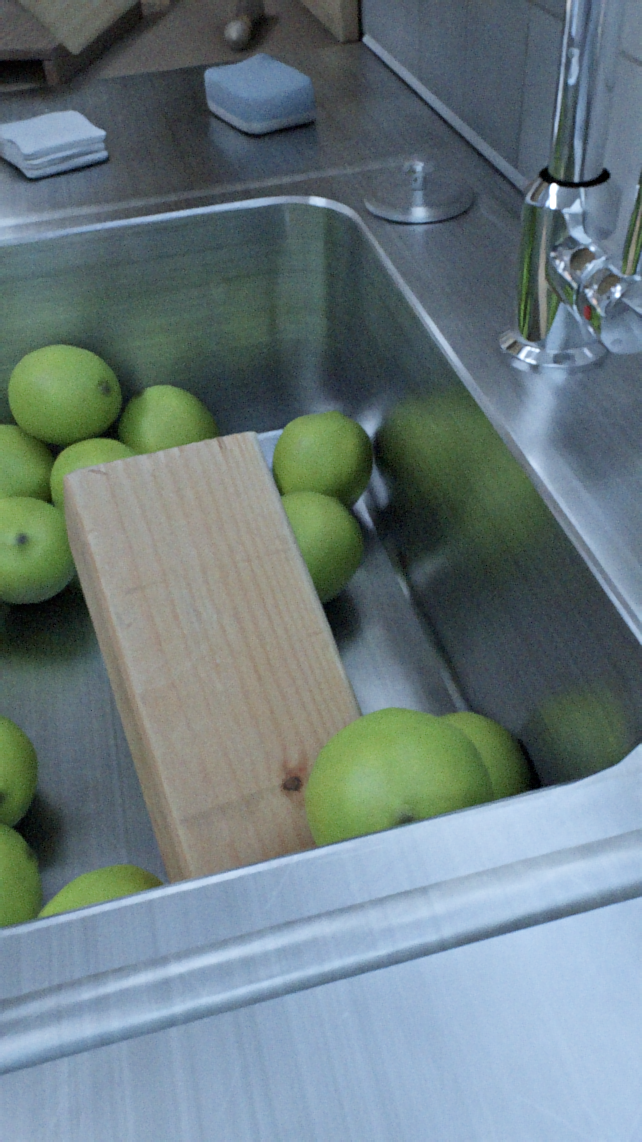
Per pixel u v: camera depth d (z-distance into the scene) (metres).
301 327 0.667
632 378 0.437
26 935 0.258
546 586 0.394
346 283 0.623
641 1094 0.223
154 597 0.387
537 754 0.433
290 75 0.711
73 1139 0.223
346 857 0.269
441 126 0.696
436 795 0.308
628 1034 0.233
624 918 0.254
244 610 0.392
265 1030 0.238
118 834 0.476
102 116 0.758
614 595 0.340
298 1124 0.223
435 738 0.323
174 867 0.376
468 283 0.513
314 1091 0.227
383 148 0.671
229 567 0.398
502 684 0.463
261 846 0.359
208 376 0.679
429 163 0.574
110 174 0.666
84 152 0.677
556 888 0.257
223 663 0.382
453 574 0.509
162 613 0.385
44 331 0.631
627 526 0.363
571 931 0.252
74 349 0.606
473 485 0.458
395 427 0.572
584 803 0.277
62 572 0.569
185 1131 0.223
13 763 0.452
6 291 0.609
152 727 0.367
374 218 0.581
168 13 1.021
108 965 0.250
